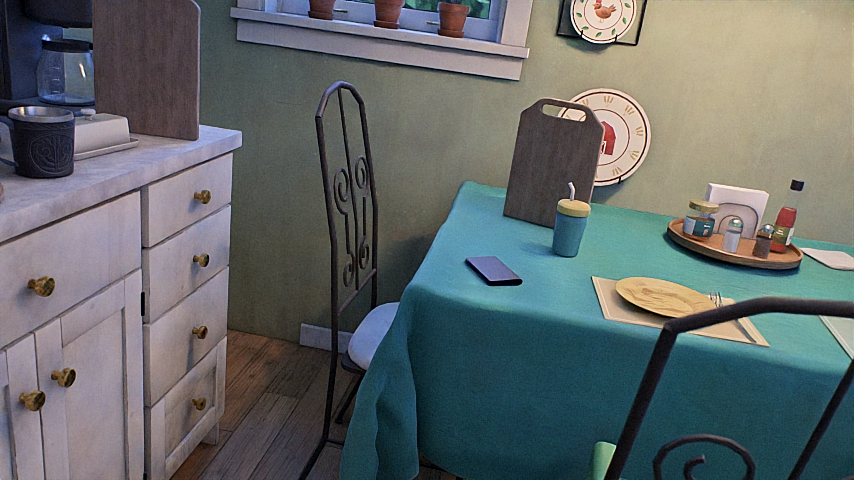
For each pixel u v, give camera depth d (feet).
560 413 4.139
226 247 5.604
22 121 3.459
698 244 5.444
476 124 7.158
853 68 6.370
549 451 4.234
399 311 4.091
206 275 5.320
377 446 4.392
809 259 5.906
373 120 7.342
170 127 4.844
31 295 3.370
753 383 3.850
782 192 6.824
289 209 7.844
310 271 8.043
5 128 4.530
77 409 3.972
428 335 4.182
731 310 1.987
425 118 7.235
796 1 6.283
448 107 7.156
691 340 3.901
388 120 7.313
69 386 3.651
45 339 3.535
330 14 7.086
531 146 5.719
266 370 7.684
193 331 5.240
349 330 8.196
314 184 7.693
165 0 4.565
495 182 7.315
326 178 4.876
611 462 2.428
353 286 8.003
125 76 4.734
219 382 5.968
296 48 7.197
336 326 5.213
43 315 3.486
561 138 5.568
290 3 7.487
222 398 6.103
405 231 7.673
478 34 7.235
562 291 4.460
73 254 3.640
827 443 3.882
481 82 7.016
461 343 4.123
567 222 5.027
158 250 4.520
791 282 5.241
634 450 4.128
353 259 5.522
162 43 4.652
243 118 7.600
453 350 4.154
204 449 6.260
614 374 4.003
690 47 6.563
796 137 6.643
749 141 6.731
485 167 7.283
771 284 5.135
